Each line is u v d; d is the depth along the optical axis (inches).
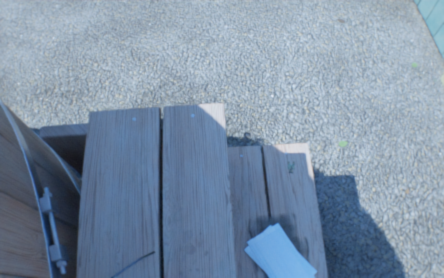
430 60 57.04
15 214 19.61
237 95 52.92
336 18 60.65
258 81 54.08
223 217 25.23
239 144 49.39
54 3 62.74
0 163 20.16
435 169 47.77
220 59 55.91
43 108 51.93
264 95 52.96
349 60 56.30
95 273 23.26
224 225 24.97
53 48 57.38
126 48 57.01
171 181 26.39
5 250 16.96
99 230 24.65
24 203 21.83
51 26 59.85
